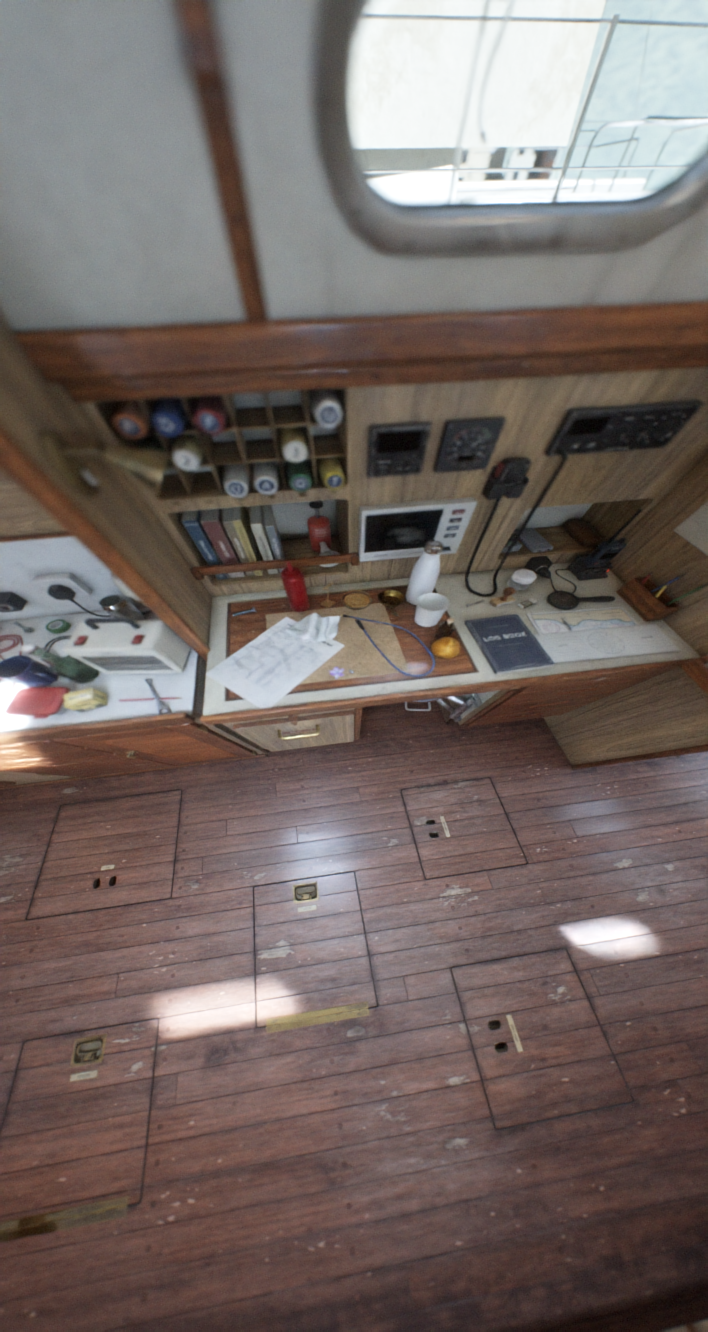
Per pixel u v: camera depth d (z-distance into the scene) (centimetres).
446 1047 96.5
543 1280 75.3
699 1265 76.1
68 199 33.6
